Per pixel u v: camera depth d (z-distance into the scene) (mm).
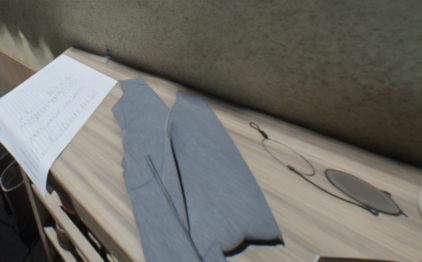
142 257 188
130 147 277
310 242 184
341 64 252
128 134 291
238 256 182
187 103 340
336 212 201
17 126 350
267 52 300
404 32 213
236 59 332
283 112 310
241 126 302
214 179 230
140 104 362
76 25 597
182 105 328
